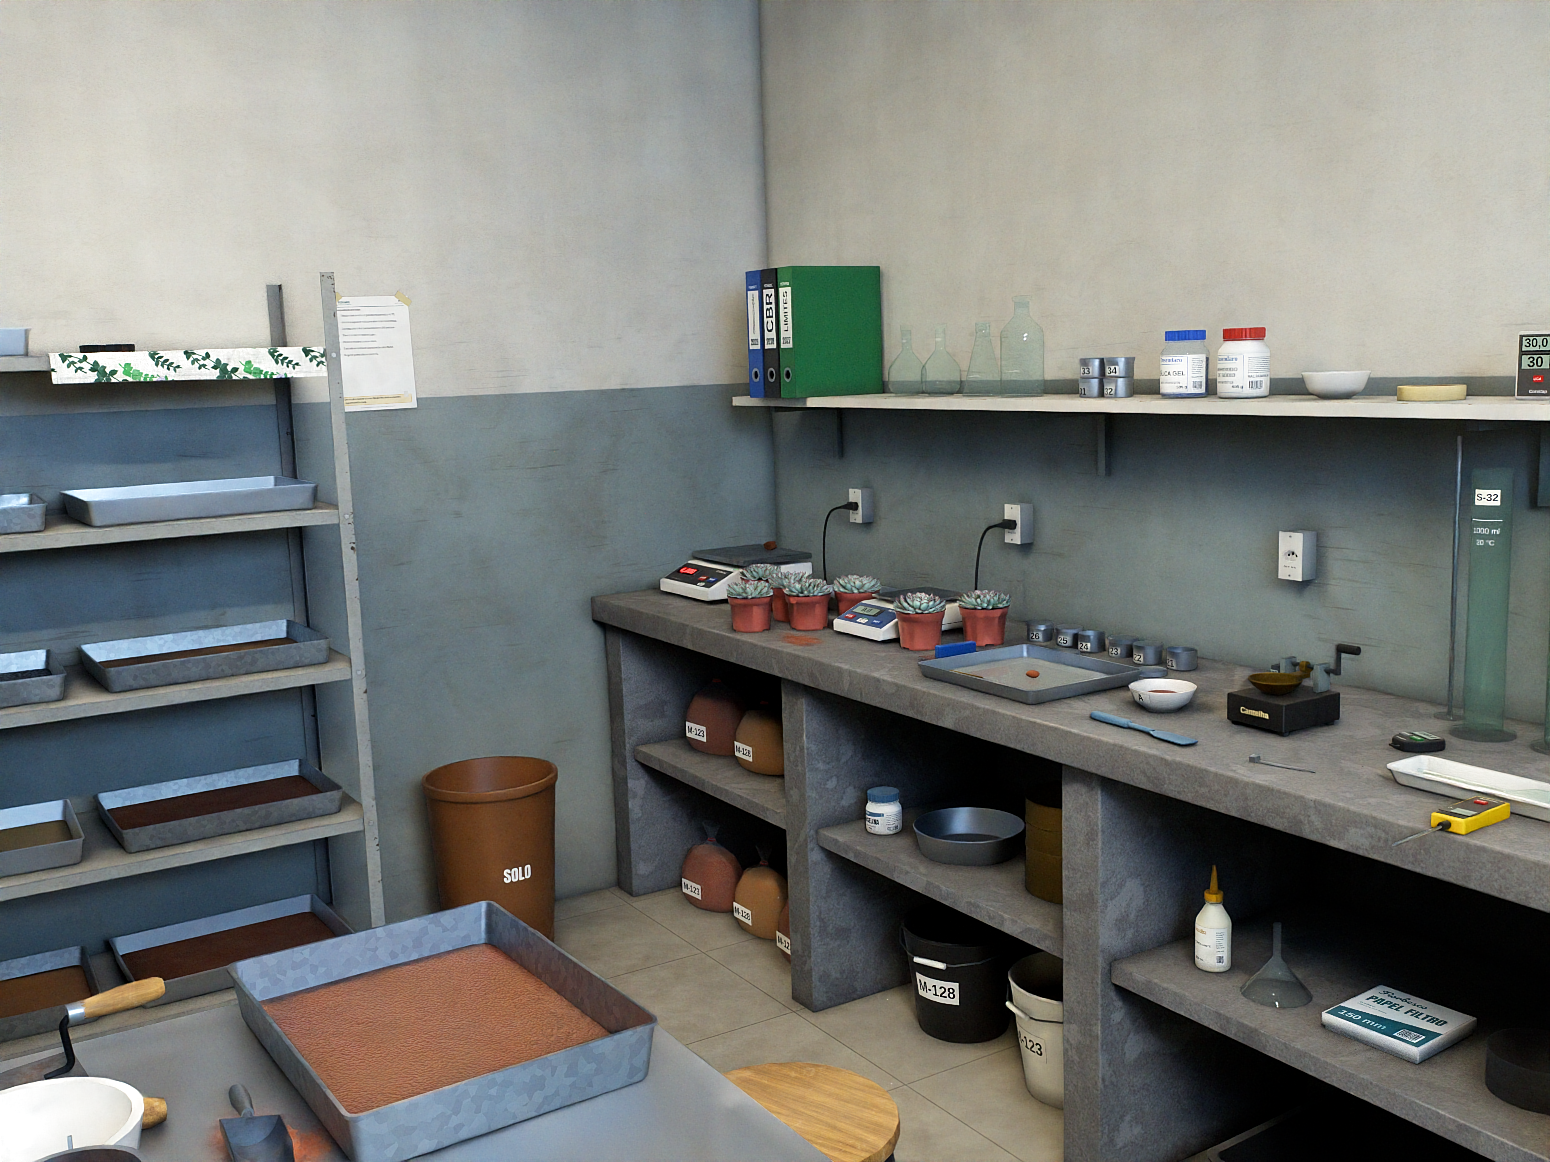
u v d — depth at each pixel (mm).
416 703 4107
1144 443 3300
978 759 3780
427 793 3862
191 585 3757
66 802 3569
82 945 3631
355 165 3854
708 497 4523
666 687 4387
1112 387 3133
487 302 4084
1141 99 3197
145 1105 1545
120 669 3273
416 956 1931
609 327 4285
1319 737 2539
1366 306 2785
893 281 4011
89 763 3677
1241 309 3033
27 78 3438
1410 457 2742
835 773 3545
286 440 3835
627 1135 1507
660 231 4337
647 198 4303
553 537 4267
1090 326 3402
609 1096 1588
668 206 4341
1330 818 2190
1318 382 2666
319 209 3818
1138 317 3274
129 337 3615
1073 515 3518
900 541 4115
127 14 3533
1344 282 2820
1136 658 3170
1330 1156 2794
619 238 4270
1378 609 2836
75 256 3533
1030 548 3661
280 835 3448
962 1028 3397
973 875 3186
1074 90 3362
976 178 3679
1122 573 3403
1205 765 2395
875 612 3567
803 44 4247
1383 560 2815
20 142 3445
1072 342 3457
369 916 4105
